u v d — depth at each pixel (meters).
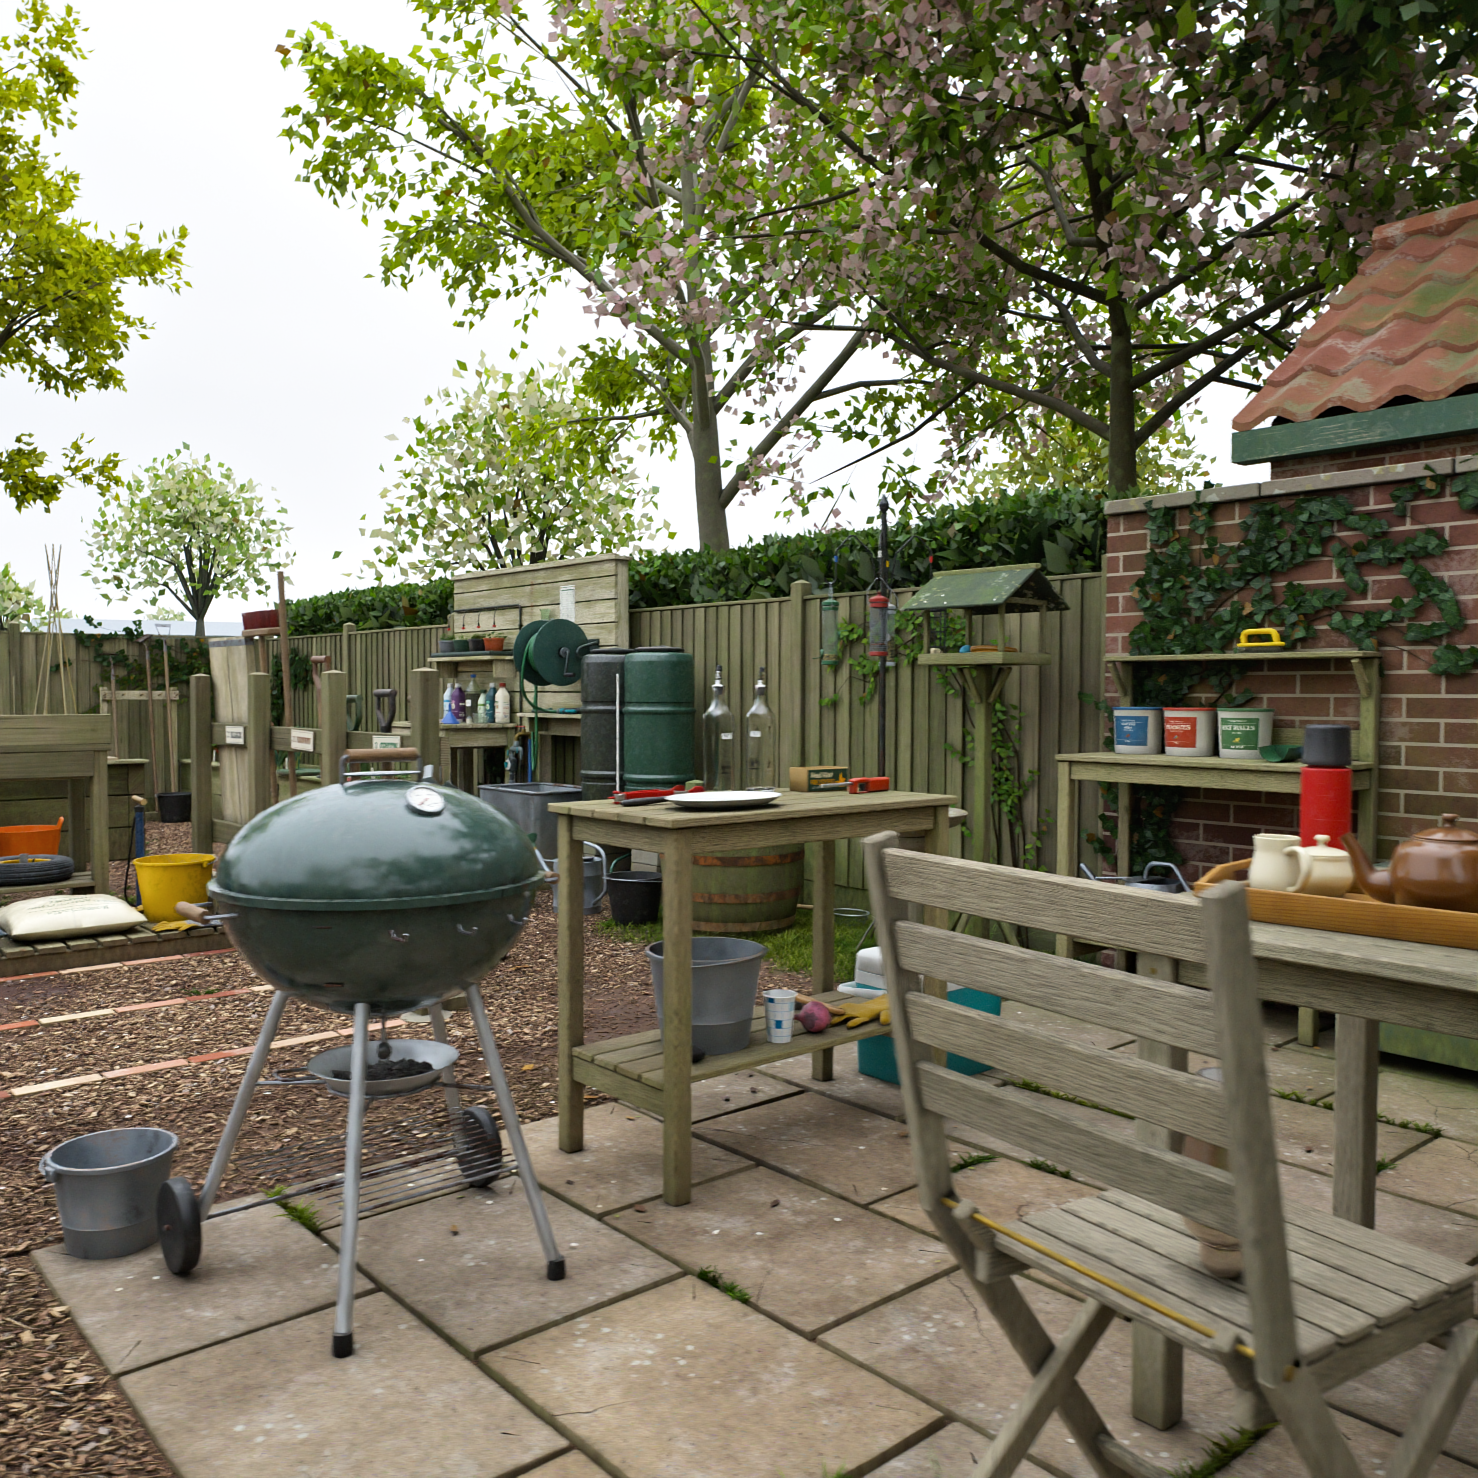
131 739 10.530
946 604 4.656
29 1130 3.011
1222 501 4.369
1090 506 5.177
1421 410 4.134
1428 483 3.853
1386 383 4.332
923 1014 1.359
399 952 2.071
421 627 8.997
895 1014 1.386
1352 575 4.040
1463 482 3.787
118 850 7.799
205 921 2.051
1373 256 5.344
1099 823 4.816
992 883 1.219
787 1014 2.891
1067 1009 1.172
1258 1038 1.025
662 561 7.365
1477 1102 3.255
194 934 5.046
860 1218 2.523
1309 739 2.059
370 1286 2.229
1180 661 4.482
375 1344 2.031
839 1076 3.455
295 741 4.939
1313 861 1.862
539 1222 2.258
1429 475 3.851
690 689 6.300
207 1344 2.037
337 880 2.034
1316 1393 1.087
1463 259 4.877
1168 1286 1.285
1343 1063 2.238
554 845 6.712
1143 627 4.592
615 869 6.667
